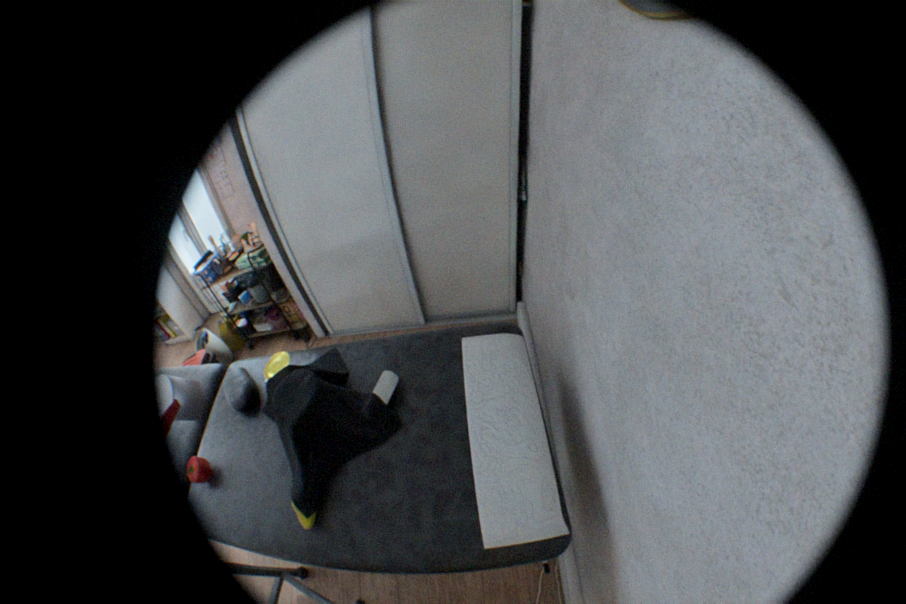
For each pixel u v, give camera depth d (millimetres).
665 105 230
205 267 1071
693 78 170
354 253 1330
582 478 759
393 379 655
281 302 1432
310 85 619
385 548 430
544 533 472
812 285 124
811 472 120
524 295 1758
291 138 765
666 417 342
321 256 1287
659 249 325
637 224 368
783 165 121
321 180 975
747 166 156
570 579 801
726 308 222
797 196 119
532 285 1406
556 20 441
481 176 1188
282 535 393
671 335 324
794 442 142
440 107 894
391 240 1325
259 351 1624
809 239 119
